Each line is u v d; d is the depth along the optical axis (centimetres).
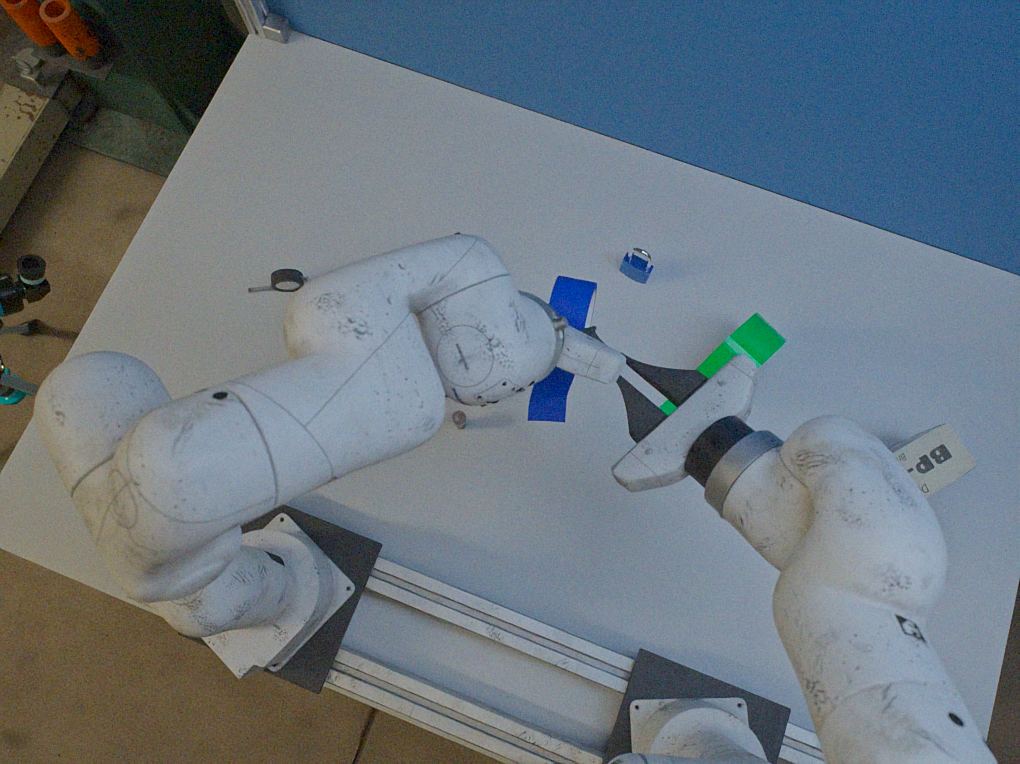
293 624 82.4
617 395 101.6
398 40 109.5
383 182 109.9
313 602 83.0
